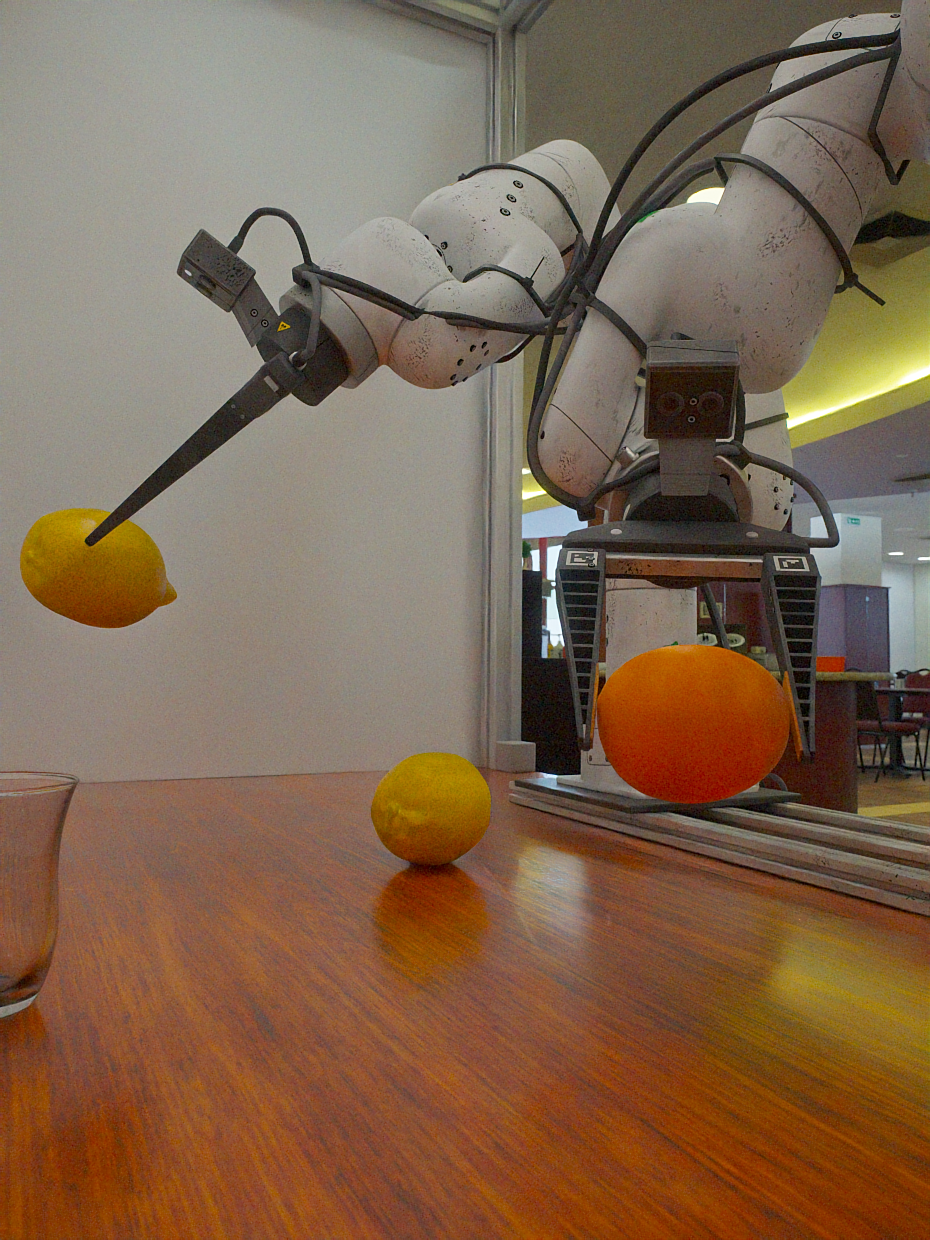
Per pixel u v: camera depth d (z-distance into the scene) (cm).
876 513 1094.3
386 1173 23.7
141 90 106.3
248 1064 30.1
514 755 114.8
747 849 61.3
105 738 101.3
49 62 102.0
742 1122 26.5
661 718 32.3
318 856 63.1
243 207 111.0
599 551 45.0
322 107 116.1
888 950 43.0
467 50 125.8
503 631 119.5
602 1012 35.0
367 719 114.9
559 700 270.6
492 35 126.0
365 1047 31.5
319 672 112.4
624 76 291.7
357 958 41.1
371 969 39.7
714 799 34.3
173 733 104.5
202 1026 33.2
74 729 100.0
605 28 269.8
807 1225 21.6
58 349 101.1
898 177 52.2
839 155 48.3
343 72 117.6
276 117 113.3
